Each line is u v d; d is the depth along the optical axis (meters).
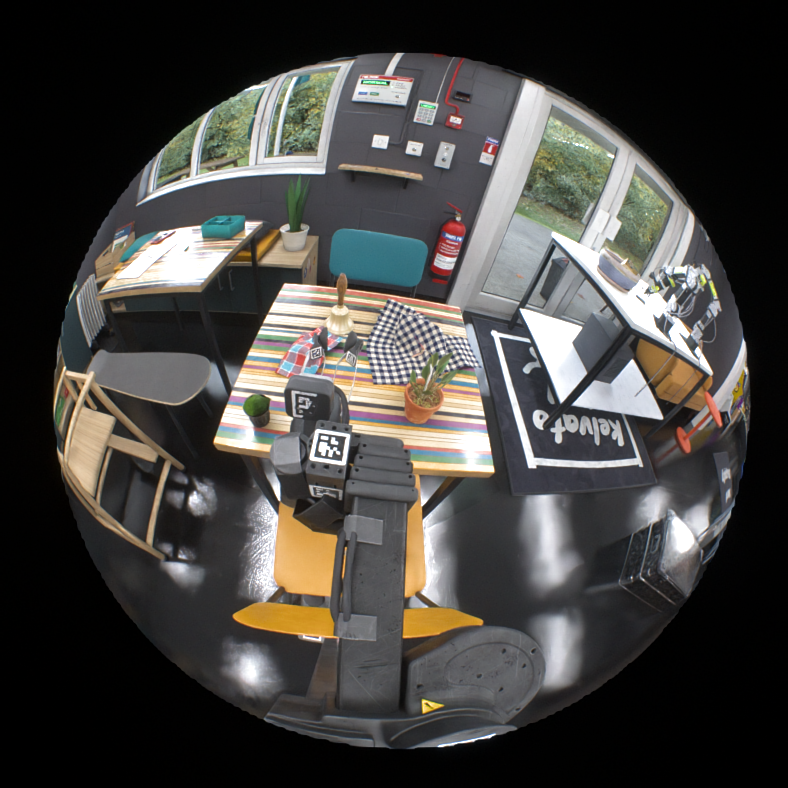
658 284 1.143
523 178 1.434
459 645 0.167
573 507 1.398
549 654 0.871
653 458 1.771
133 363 0.879
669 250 1.537
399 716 0.112
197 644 0.637
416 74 0.804
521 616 1.006
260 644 0.756
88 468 0.507
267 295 1.633
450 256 1.721
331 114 1.147
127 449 0.868
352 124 1.130
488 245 1.748
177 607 0.717
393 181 1.462
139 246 1.203
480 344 2.051
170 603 0.713
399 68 0.750
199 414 1.295
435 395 0.603
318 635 0.287
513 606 1.036
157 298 1.512
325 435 0.249
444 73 0.777
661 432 1.999
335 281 2.045
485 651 0.167
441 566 1.119
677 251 1.424
